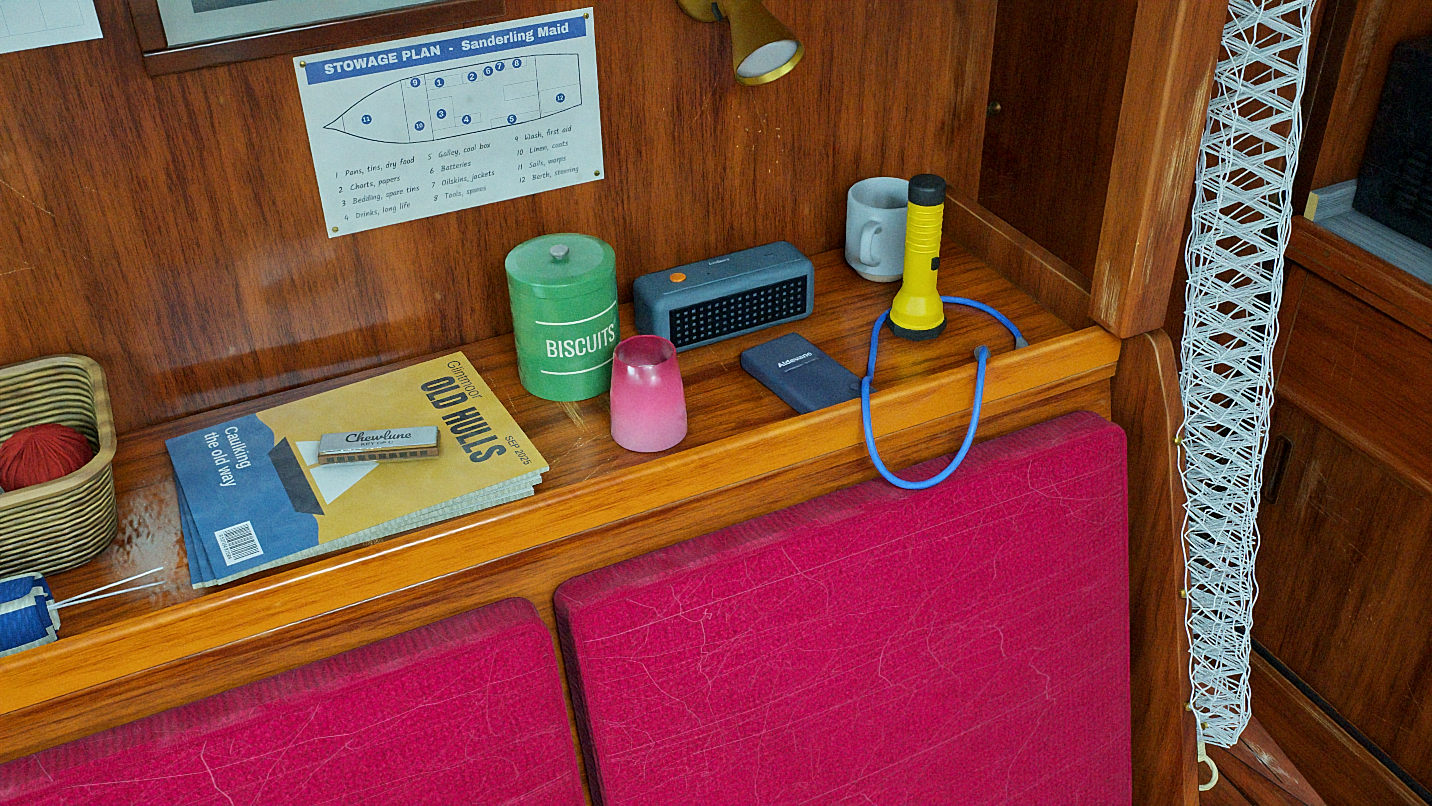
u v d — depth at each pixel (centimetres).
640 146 128.4
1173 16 103.0
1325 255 174.5
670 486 108.2
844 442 114.6
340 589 98.9
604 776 109.3
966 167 148.1
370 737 98.8
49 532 100.7
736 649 110.2
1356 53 166.9
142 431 120.0
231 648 97.8
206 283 116.4
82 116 104.6
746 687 111.4
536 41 118.1
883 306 135.2
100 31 101.5
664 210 133.5
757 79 117.7
